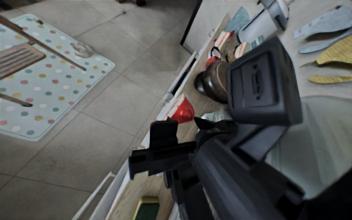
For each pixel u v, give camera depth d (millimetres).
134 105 983
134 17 1189
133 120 949
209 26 1129
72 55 798
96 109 814
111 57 959
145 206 198
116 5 1097
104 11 1012
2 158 532
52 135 653
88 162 721
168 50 1363
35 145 605
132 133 921
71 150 687
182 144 88
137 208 203
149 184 235
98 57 898
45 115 653
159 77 1199
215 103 429
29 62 476
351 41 263
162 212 236
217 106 432
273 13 515
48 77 698
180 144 89
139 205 200
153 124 72
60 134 674
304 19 521
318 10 473
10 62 443
